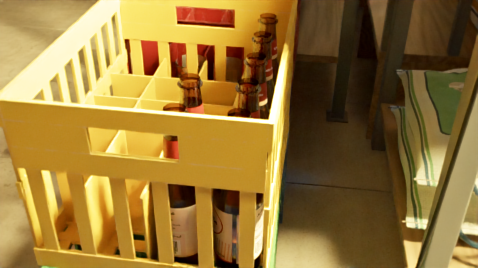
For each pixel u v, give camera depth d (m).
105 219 0.720
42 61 0.663
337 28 1.565
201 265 0.669
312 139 1.423
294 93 1.632
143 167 0.596
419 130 0.922
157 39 0.929
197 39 0.918
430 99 0.974
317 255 1.075
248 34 0.900
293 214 1.176
